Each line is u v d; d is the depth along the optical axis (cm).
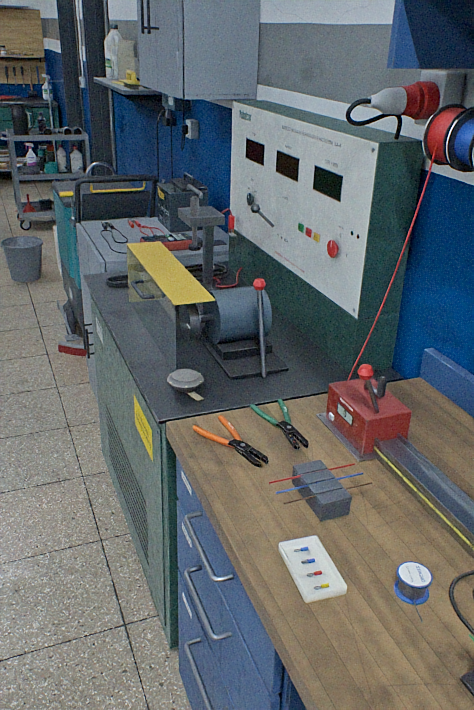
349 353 175.3
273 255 212.9
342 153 165.0
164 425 156.2
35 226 604.4
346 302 173.1
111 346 211.3
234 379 171.7
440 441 141.4
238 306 177.1
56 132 590.6
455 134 125.3
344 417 139.8
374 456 135.0
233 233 237.6
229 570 119.8
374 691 87.6
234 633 122.3
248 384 169.8
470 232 147.4
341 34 185.5
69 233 357.4
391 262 165.4
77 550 234.4
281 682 109.1
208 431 140.1
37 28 747.3
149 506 187.0
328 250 175.0
